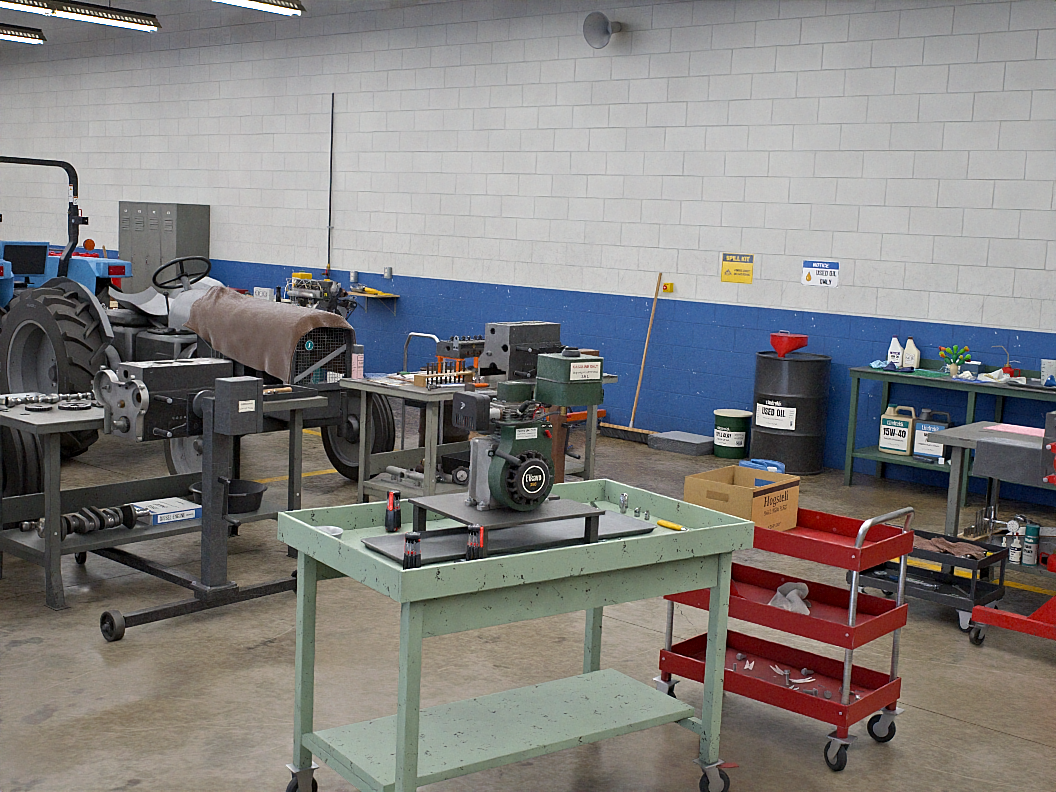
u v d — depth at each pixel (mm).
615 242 11232
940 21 9194
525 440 3707
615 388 11345
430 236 12724
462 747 3708
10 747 4206
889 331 9615
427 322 12837
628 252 11148
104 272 11036
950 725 4776
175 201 15537
